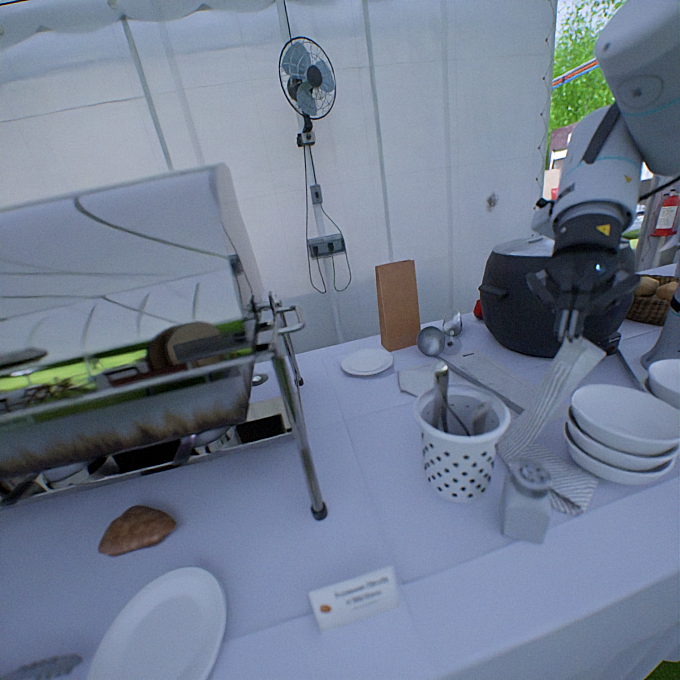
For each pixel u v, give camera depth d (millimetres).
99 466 484
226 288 253
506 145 1779
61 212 266
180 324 250
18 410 242
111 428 329
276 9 1316
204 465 528
